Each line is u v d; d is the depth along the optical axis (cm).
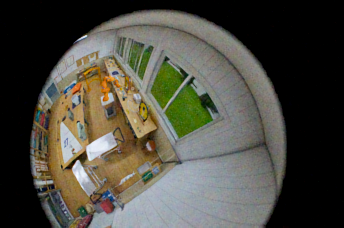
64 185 104.1
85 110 192.8
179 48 47.0
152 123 197.9
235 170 47.3
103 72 242.2
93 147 128.0
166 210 65.5
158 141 236.3
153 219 60.0
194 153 136.7
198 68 54.5
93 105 210.7
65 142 104.8
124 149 239.7
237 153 61.0
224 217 23.2
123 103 176.2
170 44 47.8
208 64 41.3
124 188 214.3
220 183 52.1
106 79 104.7
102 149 136.6
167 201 79.4
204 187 64.0
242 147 54.6
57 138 84.3
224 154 83.2
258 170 20.5
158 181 152.6
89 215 82.5
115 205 129.3
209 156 109.2
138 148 258.9
